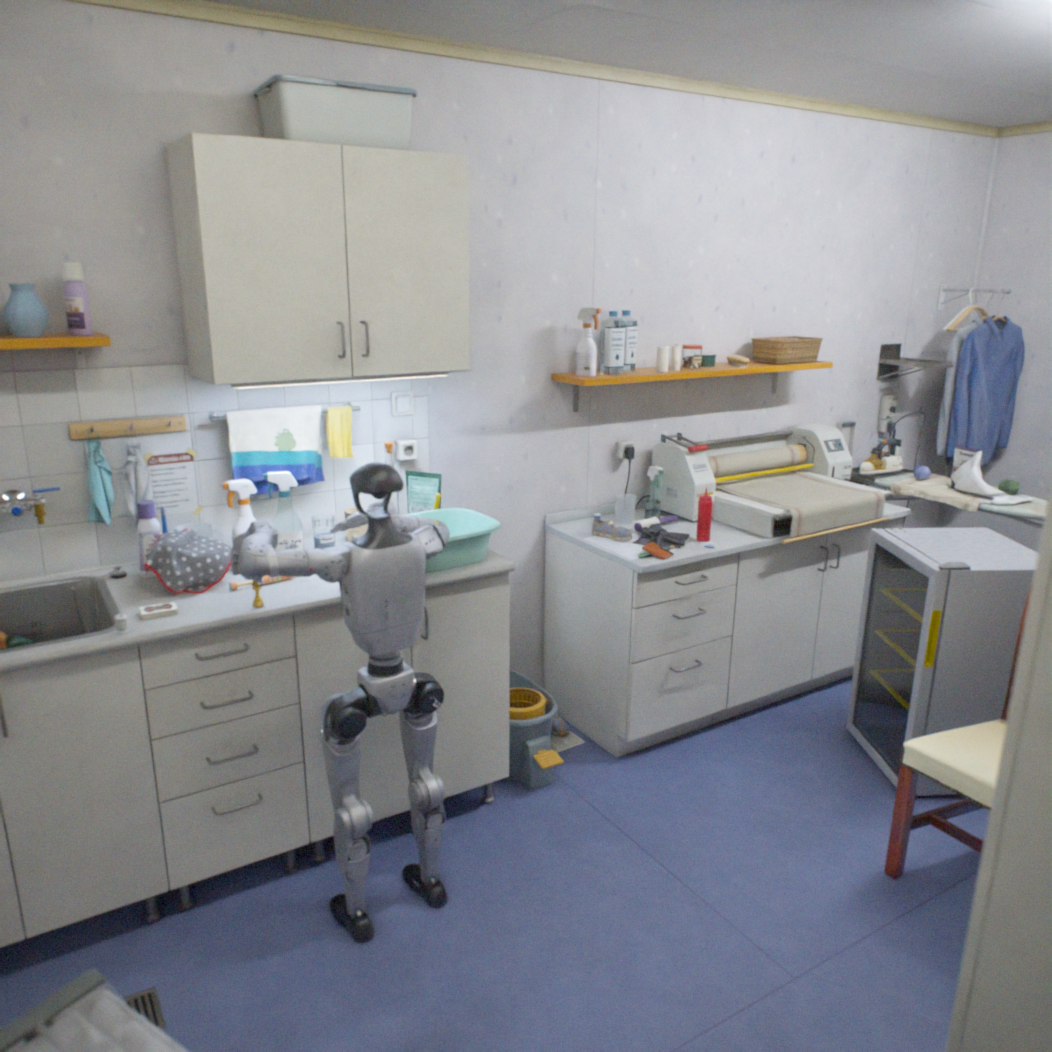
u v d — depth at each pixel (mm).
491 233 3064
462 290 2699
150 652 2216
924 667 2913
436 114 2855
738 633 3400
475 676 2782
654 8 2447
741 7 2431
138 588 2477
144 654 2209
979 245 4554
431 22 2602
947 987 2254
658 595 3116
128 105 2393
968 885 2631
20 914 2207
